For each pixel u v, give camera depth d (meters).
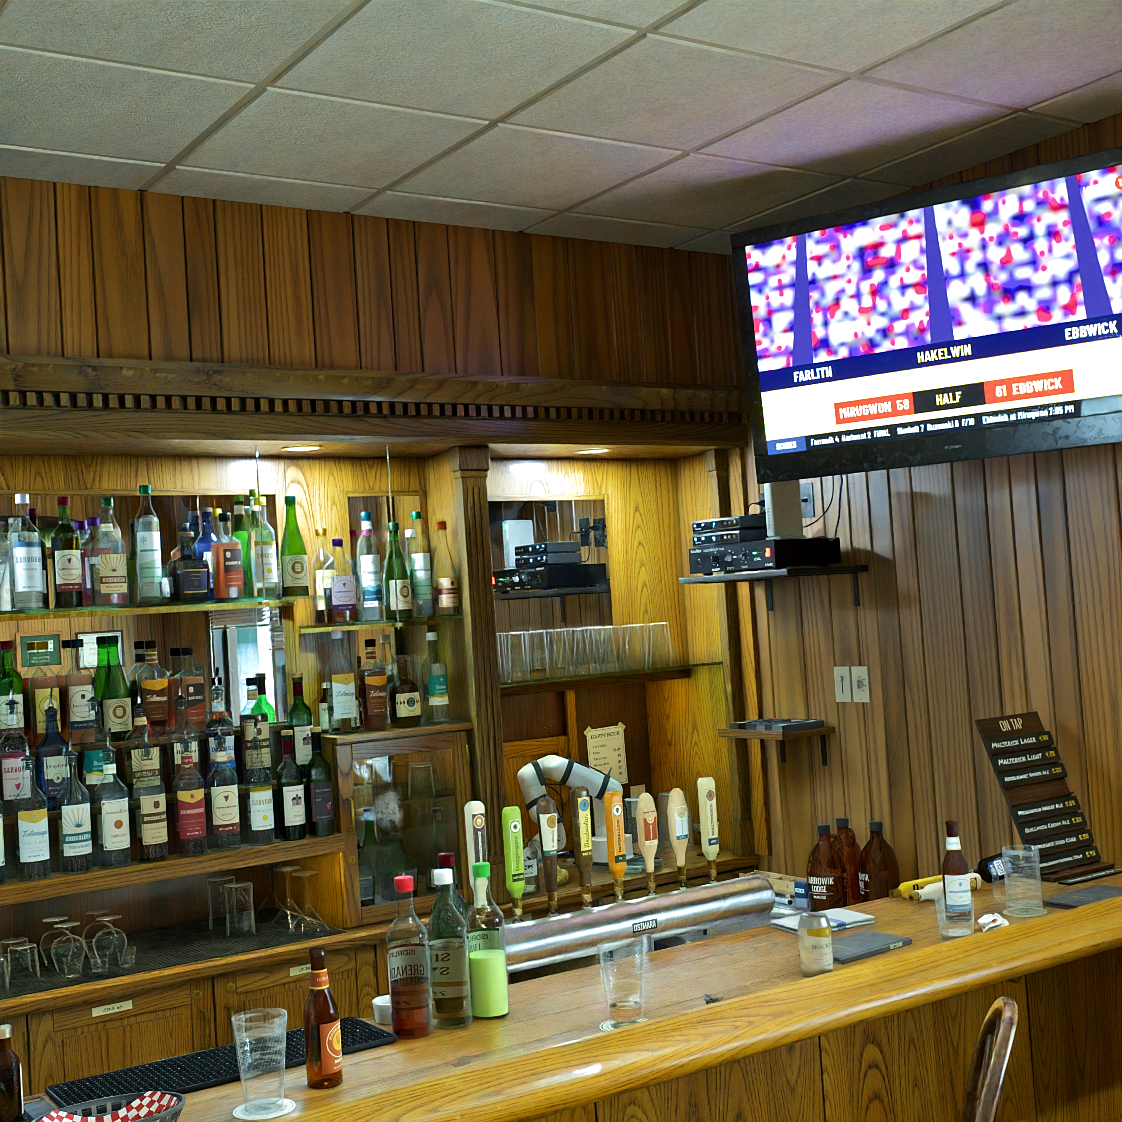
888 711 4.570
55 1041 3.762
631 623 5.216
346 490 4.628
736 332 5.110
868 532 4.617
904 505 4.488
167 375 3.882
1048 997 3.479
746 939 3.326
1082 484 3.955
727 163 4.051
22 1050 3.709
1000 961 3.010
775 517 4.552
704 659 5.279
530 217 4.469
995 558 4.206
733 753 5.088
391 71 3.212
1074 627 3.993
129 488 4.242
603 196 4.297
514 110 3.529
